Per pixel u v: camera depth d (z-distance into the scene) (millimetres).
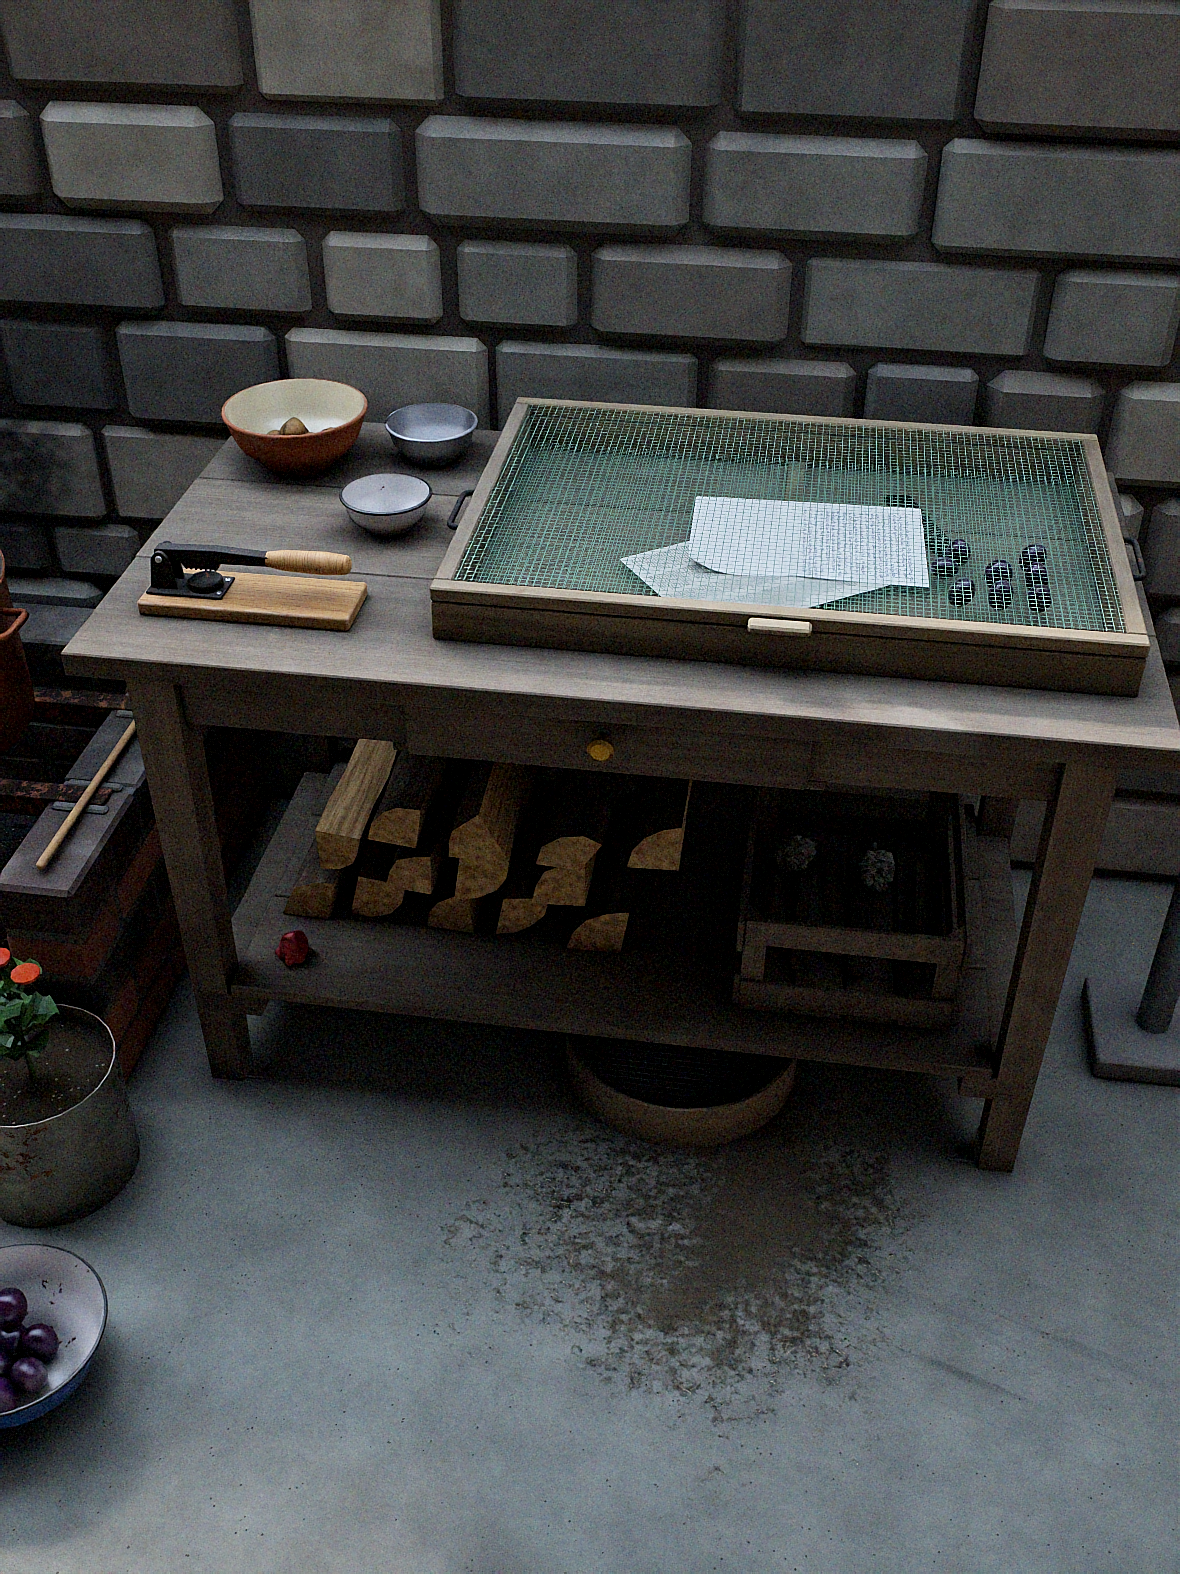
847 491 2007
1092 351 2151
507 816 2196
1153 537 2305
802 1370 1935
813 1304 2011
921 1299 2017
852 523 2056
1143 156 1998
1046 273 2116
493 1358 1948
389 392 2346
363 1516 1786
